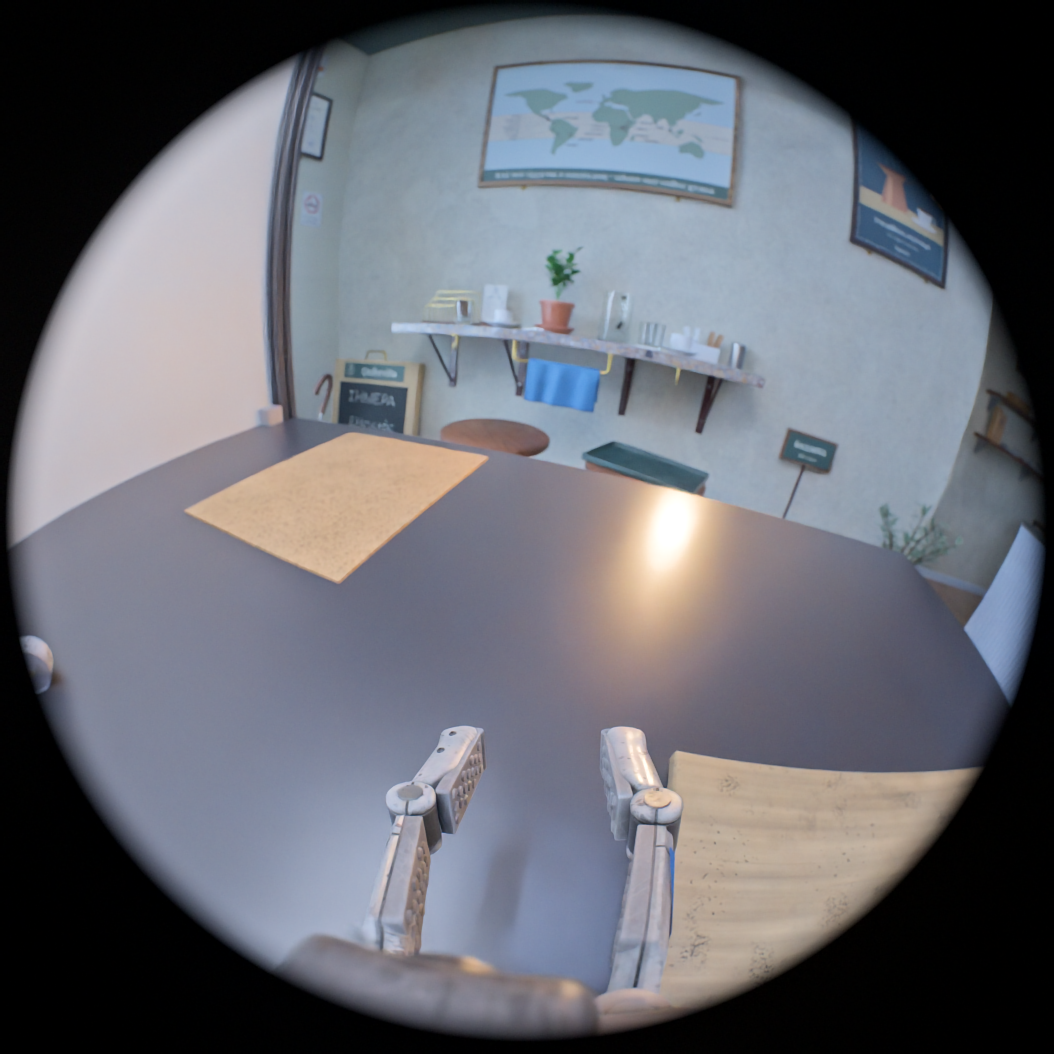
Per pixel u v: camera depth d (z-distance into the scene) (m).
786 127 0.685
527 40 0.747
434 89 0.939
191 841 0.106
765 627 0.311
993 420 1.373
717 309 1.106
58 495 0.299
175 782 0.130
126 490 0.394
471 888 0.128
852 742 0.195
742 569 0.396
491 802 0.170
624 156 0.936
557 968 0.095
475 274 1.308
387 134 1.084
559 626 0.298
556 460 1.557
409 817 0.066
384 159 1.147
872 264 0.812
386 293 1.444
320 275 1.363
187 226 0.367
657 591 0.349
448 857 0.140
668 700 0.239
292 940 0.084
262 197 0.473
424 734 0.202
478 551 0.378
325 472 0.499
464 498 0.476
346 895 0.113
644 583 0.359
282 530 0.362
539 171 1.043
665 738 0.212
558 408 1.458
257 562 0.315
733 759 0.196
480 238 1.234
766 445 1.249
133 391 0.396
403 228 1.287
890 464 1.081
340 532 0.373
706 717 0.226
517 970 0.093
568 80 0.820
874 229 0.740
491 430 1.130
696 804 0.161
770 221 0.896
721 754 0.200
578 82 0.817
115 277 0.289
